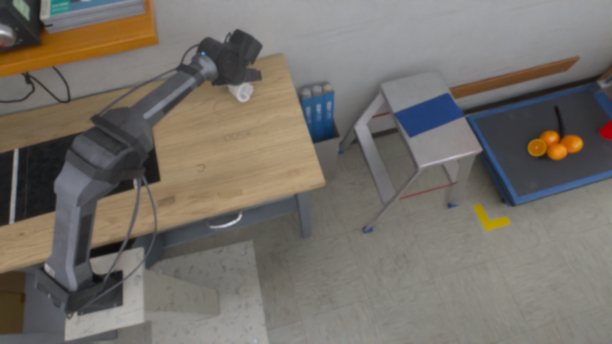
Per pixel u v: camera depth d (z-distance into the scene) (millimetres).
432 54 1249
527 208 1589
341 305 1420
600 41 1512
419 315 1401
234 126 911
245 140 893
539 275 1463
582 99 1634
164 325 1381
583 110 1608
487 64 1419
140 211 814
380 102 1296
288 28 952
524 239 1529
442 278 1461
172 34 864
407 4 996
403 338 1366
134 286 731
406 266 1483
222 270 1470
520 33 1286
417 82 1203
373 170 1368
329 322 1393
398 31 1089
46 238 788
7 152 880
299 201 1043
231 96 952
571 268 1474
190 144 889
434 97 1173
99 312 710
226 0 822
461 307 1413
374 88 1343
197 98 950
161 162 868
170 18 823
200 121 918
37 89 899
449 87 1502
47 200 824
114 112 548
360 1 938
